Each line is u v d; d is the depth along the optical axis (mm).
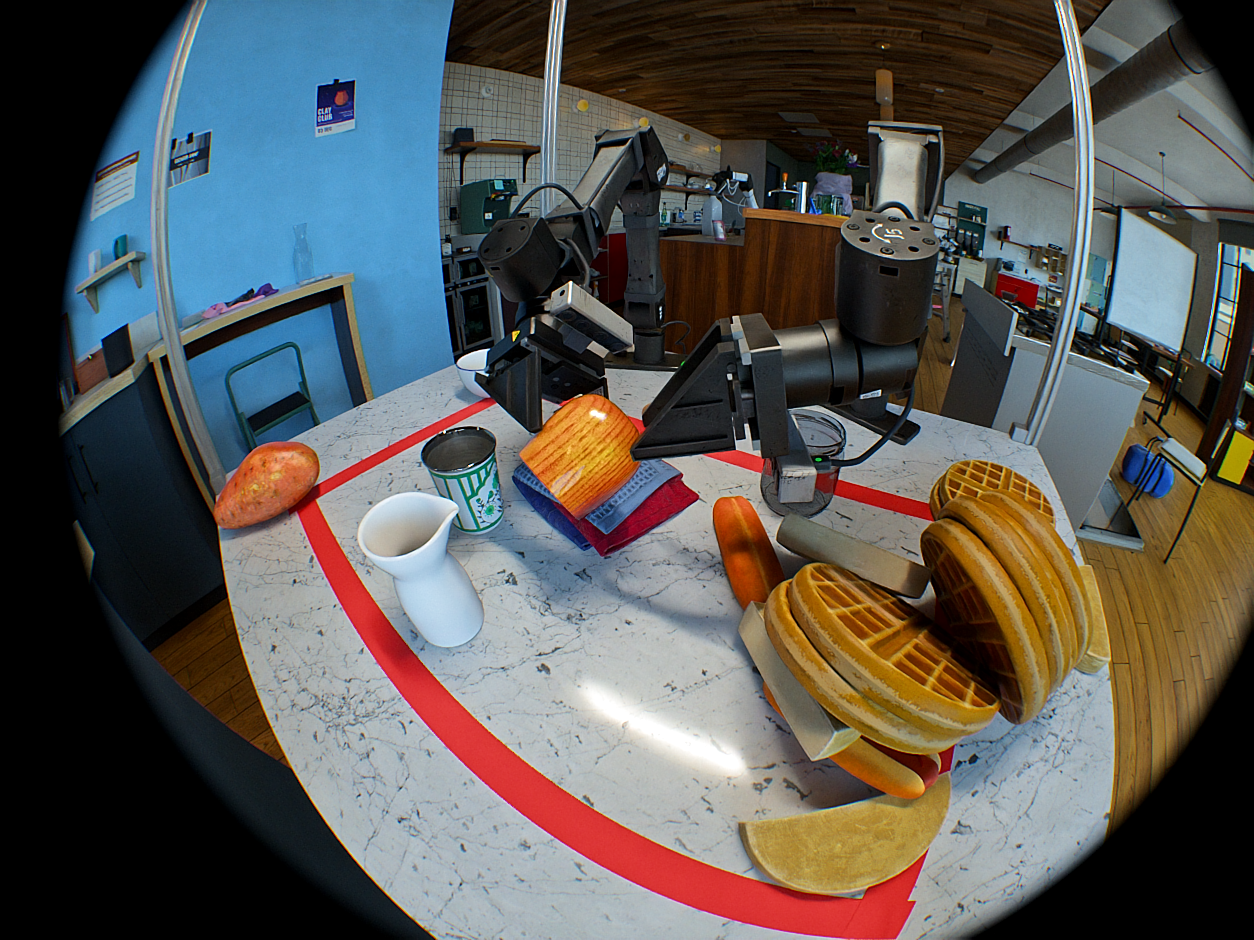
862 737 158
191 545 483
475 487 336
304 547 285
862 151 5938
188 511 496
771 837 112
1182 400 2477
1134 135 1669
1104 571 874
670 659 261
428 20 1204
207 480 706
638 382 731
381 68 1145
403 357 1840
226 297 863
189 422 255
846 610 184
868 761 139
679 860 111
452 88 2347
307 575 254
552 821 129
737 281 1865
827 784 155
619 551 366
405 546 246
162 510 384
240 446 1014
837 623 163
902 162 336
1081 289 405
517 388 317
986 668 169
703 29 2149
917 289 191
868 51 2072
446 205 2756
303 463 333
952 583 207
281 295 916
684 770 175
